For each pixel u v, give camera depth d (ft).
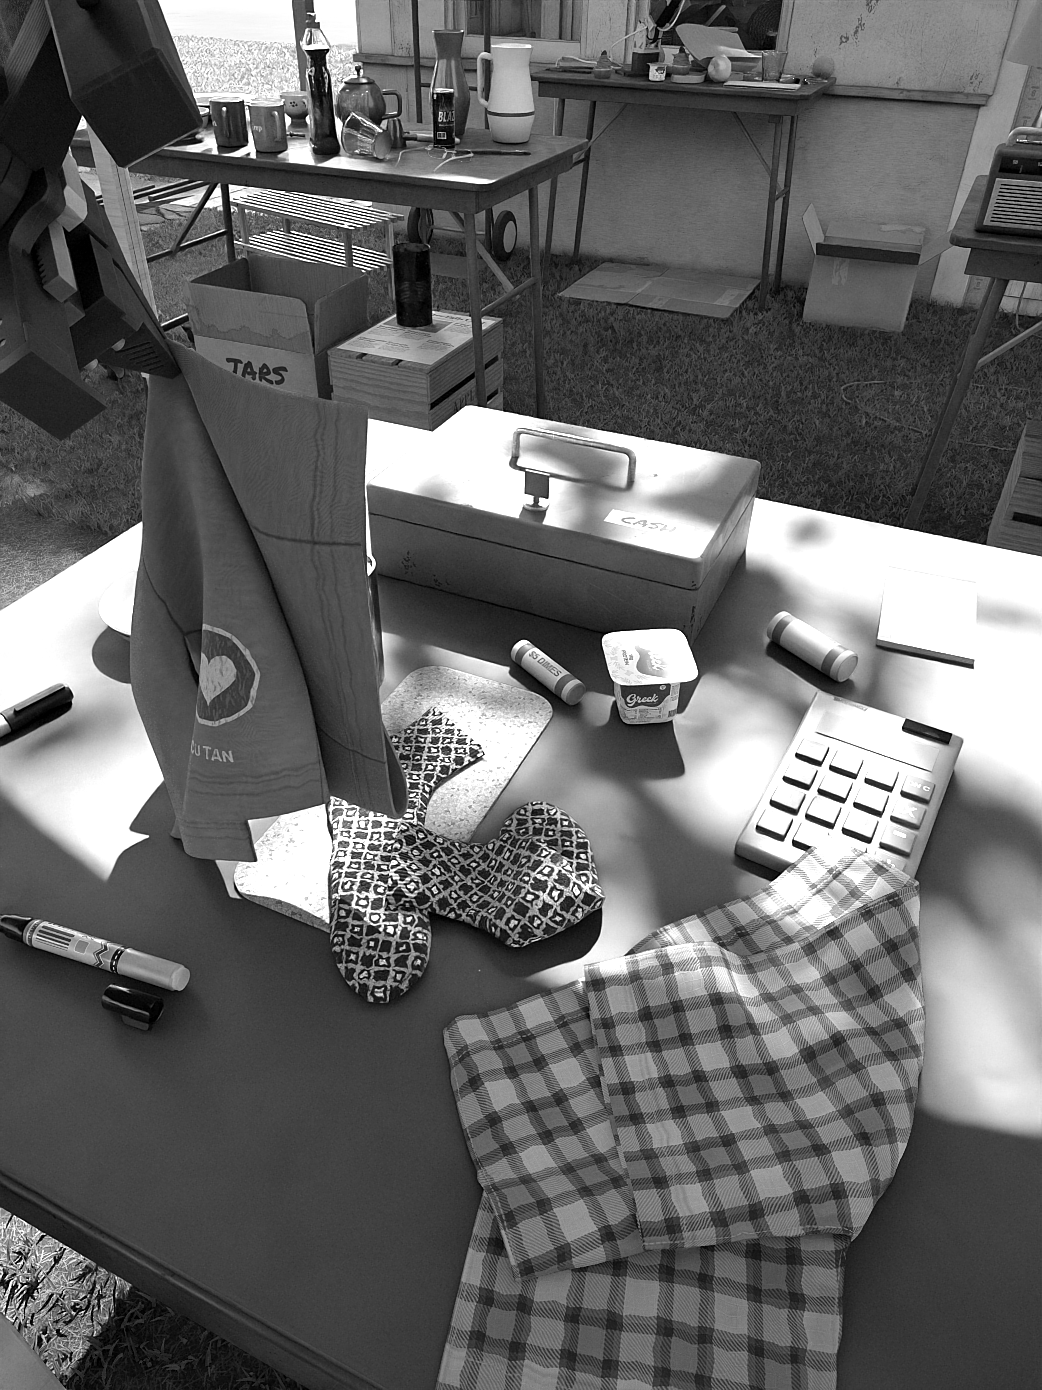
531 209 8.350
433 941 1.913
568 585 2.690
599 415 9.714
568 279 13.280
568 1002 1.797
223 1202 1.523
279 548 1.525
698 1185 1.491
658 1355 1.353
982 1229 1.502
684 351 11.141
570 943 1.912
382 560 2.927
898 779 2.206
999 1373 1.353
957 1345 1.379
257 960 1.874
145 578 1.666
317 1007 1.795
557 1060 1.708
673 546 2.537
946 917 1.970
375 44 13.862
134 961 1.813
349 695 1.675
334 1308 1.408
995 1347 1.378
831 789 2.170
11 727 2.361
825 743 2.296
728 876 2.049
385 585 2.924
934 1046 1.745
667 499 2.742
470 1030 1.726
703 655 2.662
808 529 3.216
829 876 1.993
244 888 2.001
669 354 11.058
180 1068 1.698
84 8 0.990
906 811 2.116
